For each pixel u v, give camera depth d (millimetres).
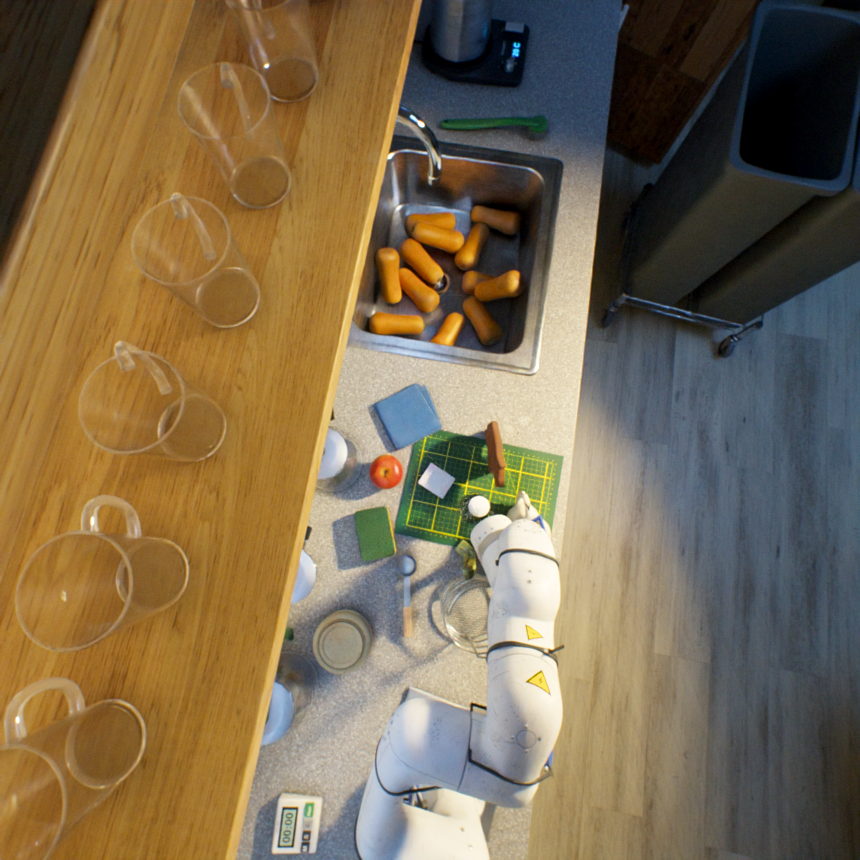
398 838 595
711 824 1629
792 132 1387
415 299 1192
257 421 425
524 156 1118
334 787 862
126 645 388
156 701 380
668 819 1633
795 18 1249
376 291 1235
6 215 107
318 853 842
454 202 1262
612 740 1681
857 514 1831
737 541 1813
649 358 1962
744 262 1559
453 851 597
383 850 578
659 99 1852
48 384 120
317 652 857
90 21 117
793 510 1835
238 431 423
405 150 1127
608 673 1724
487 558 736
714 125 1327
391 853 586
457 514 955
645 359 1961
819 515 1831
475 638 911
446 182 1200
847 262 1361
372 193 471
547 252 1068
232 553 402
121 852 360
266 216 466
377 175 475
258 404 428
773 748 1674
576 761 1669
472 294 1211
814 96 1331
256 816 854
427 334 1215
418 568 938
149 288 452
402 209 1288
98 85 120
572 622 1760
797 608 1764
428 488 949
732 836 1623
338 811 855
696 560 1801
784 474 1863
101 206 127
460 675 898
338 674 900
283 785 863
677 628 1753
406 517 955
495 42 1165
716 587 1781
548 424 993
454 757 511
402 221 1280
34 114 112
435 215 1231
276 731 751
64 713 379
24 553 404
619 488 1857
